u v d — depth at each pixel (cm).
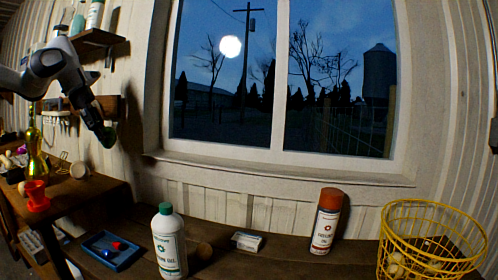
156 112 75.9
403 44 52.6
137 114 69.2
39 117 97.9
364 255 46.7
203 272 42.2
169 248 35.8
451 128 44.6
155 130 76.4
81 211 93.4
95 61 75.8
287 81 65.8
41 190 40.9
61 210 44.2
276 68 64.8
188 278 39.5
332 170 63.1
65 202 49.1
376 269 39.5
